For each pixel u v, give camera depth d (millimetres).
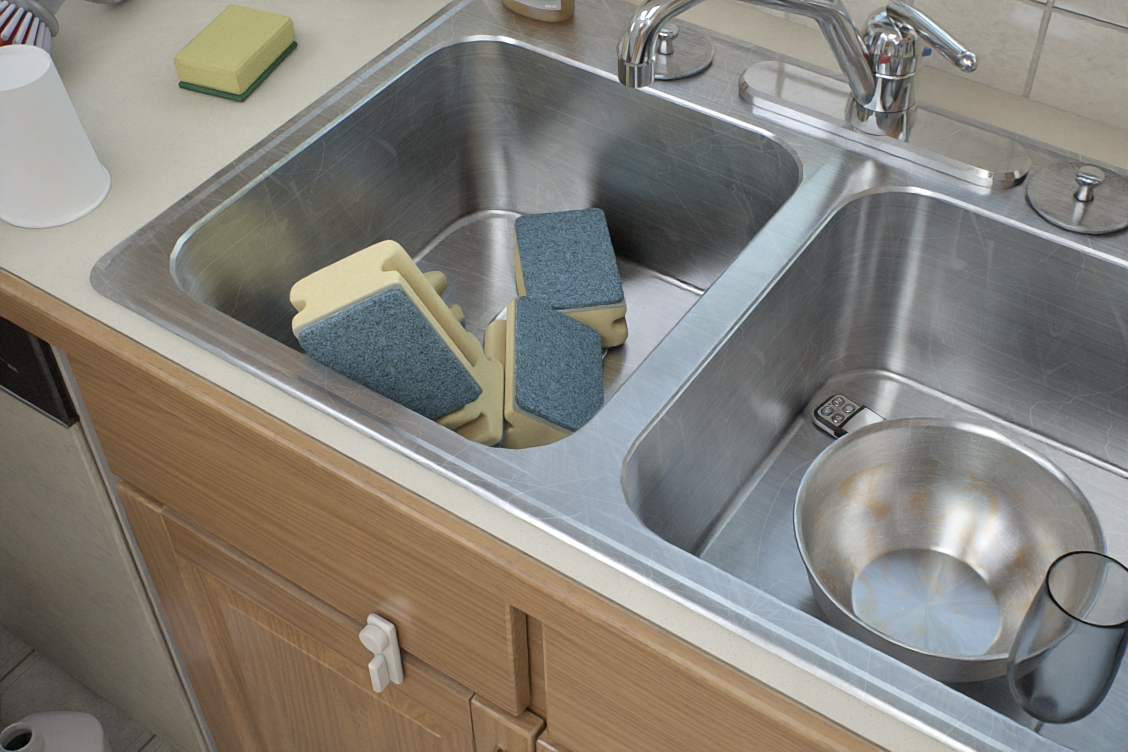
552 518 852
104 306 999
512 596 849
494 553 839
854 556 1047
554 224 1252
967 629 1010
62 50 1234
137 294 1002
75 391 1150
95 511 1260
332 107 1163
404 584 981
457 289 1280
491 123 1293
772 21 1250
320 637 1135
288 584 1117
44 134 1021
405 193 1265
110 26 1261
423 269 1301
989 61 1159
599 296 1184
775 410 1107
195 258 1067
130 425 1091
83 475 1220
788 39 1229
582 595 817
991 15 1133
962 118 1136
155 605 1364
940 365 1161
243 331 975
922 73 1189
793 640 788
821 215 1054
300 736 1326
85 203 1071
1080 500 977
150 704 1550
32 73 1018
